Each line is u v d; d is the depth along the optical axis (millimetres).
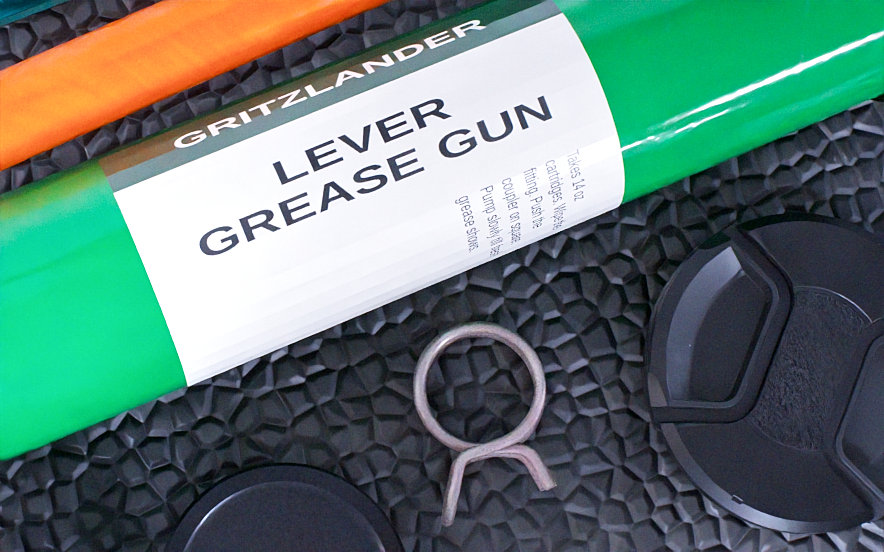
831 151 509
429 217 448
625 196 469
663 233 503
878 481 488
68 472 485
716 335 496
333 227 443
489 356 495
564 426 493
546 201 456
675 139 458
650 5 455
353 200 443
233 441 488
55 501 483
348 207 443
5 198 454
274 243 441
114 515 483
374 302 461
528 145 448
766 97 460
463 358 495
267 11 457
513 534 487
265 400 490
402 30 509
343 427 490
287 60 506
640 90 452
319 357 493
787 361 490
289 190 442
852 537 491
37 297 436
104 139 500
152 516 484
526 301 498
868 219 507
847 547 491
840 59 461
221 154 446
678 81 453
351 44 508
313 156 444
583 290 499
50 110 451
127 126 501
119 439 487
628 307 499
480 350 495
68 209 444
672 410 489
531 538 487
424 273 459
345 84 453
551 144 449
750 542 490
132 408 462
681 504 491
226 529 475
